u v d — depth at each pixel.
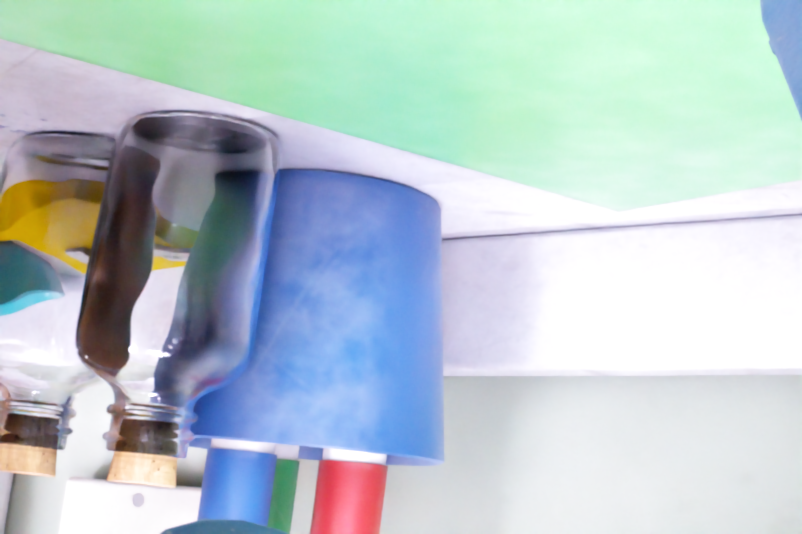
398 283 0.342
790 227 0.348
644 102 0.245
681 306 0.360
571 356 0.375
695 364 0.353
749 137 0.261
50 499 0.514
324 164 0.341
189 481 0.473
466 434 0.411
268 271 0.334
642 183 0.301
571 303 0.381
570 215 0.373
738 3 0.196
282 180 0.345
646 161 0.284
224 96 0.263
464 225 0.396
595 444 0.384
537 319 0.386
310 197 0.341
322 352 0.326
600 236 0.382
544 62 0.229
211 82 0.255
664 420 0.373
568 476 0.386
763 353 0.342
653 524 0.366
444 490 0.409
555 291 0.385
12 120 0.322
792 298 0.342
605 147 0.276
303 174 0.344
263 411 0.319
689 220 0.367
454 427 0.414
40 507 0.516
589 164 0.290
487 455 0.404
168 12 0.219
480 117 0.263
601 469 0.380
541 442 0.395
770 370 0.344
